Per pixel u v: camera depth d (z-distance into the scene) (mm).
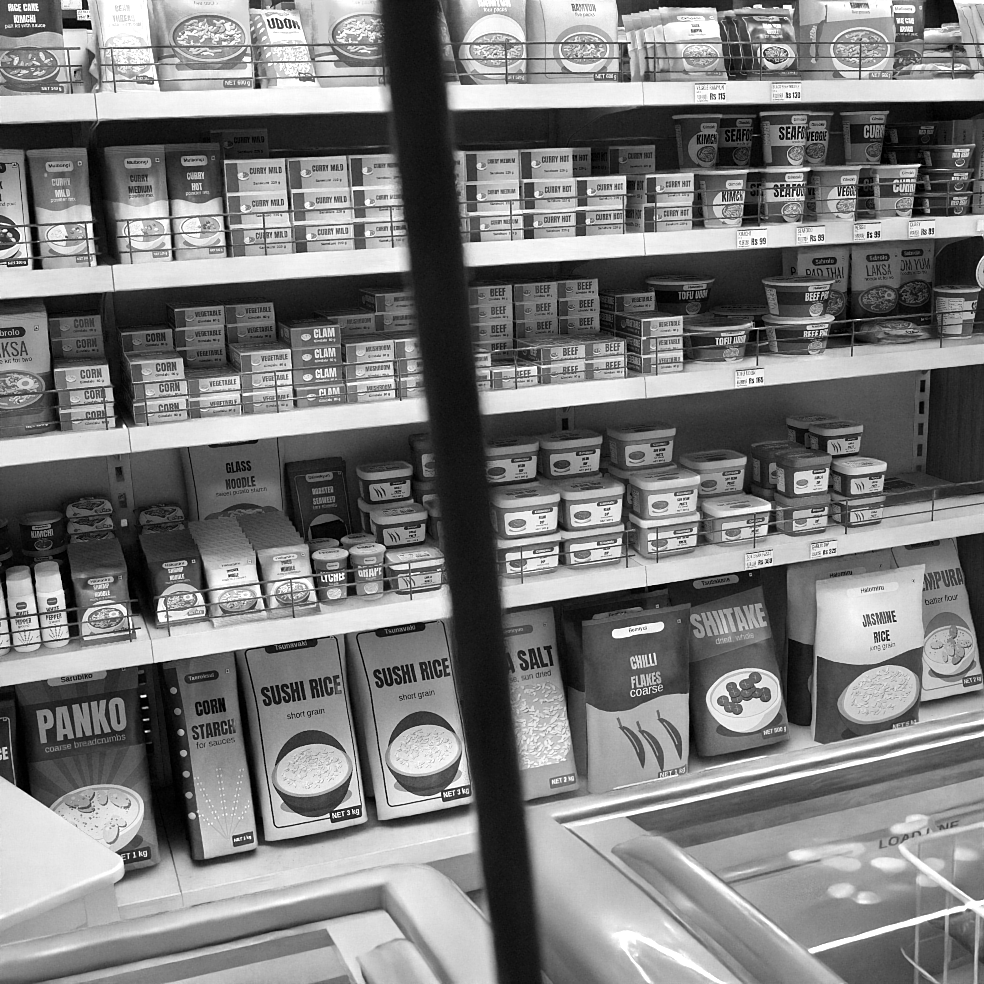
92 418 2008
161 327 2183
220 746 2268
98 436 2001
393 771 2350
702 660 2557
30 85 1890
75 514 2271
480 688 181
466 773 2395
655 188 2272
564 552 2347
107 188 2110
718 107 2632
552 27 2142
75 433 2005
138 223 1986
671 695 2447
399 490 2416
